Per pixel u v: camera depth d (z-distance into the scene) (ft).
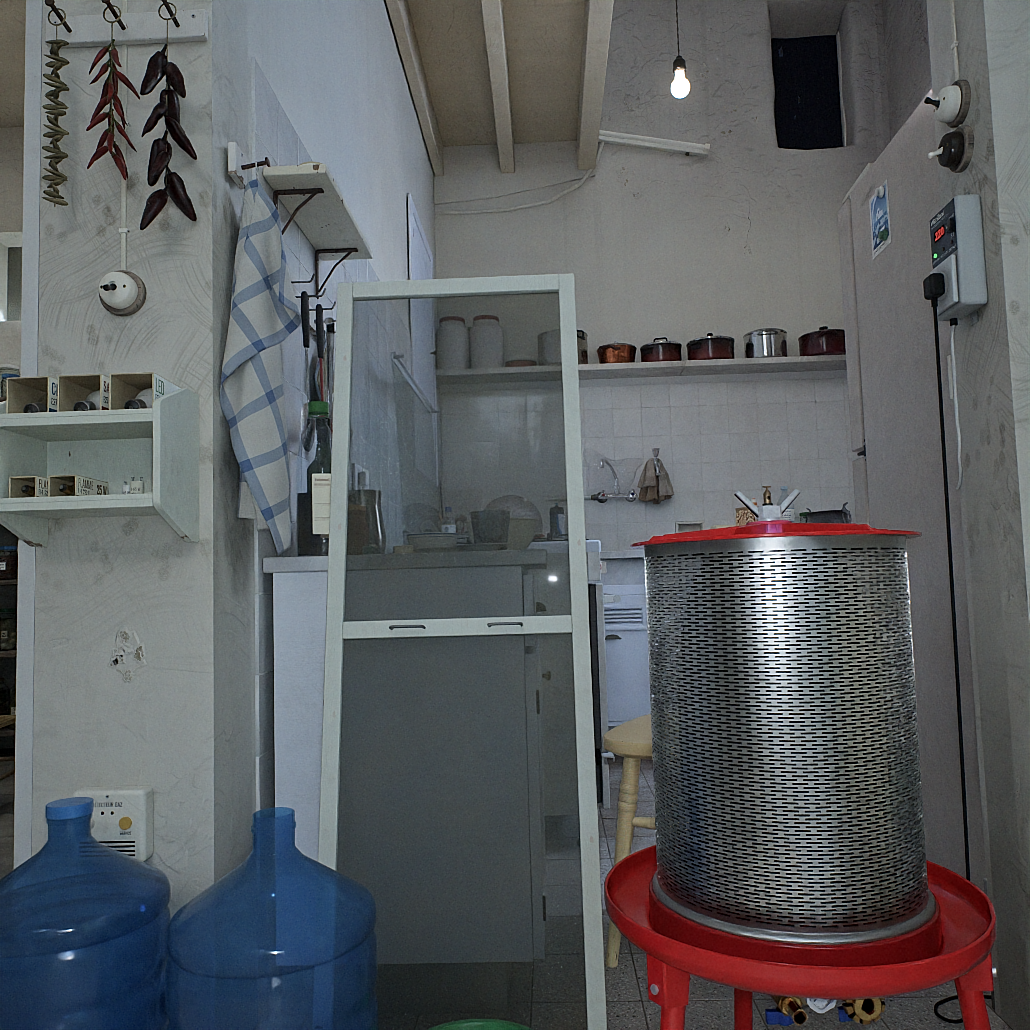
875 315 7.121
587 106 13.124
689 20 15.340
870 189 7.142
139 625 4.667
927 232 6.121
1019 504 4.566
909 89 14.192
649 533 14.685
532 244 15.153
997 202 4.688
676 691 3.633
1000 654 4.808
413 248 12.189
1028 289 4.638
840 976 3.018
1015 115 4.711
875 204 7.039
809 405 14.755
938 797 6.234
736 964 3.124
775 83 15.805
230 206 5.116
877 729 3.370
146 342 4.783
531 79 13.327
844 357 13.968
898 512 6.783
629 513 14.723
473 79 13.282
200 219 4.825
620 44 15.341
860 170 15.028
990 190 4.756
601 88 12.655
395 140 11.224
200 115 4.871
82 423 4.272
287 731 5.322
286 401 6.031
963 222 4.837
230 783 4.826
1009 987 4.826
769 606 3.384
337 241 6.760
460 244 15.197
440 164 14.804
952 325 5.076
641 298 15.015
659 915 3.690
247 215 5.031
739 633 3.582
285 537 4.906
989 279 4.797
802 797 3.309
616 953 5.726
